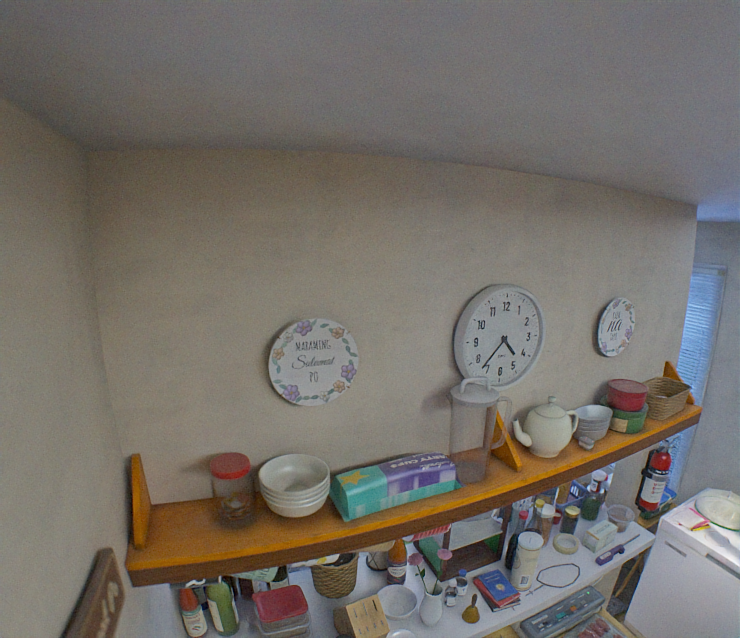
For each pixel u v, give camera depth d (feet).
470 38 0.934
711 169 2.169
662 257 4.084
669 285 4.236
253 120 1.746
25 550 1.059
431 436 3.324
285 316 2.690
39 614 1.072
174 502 2.626
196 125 1.757
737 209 4.145
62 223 1.682
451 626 3.552
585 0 0.696
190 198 2.326
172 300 2.404
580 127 1.679
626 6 0.695
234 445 2.728
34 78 0.999
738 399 6.236
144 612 2.161
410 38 0.955
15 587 0.980
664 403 3.765
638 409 3.592
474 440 3.511
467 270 3.132
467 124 1.812
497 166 2.955
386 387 3.073
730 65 0.879
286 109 1.600
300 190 2.561
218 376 2.600
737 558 4.864
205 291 2.470
